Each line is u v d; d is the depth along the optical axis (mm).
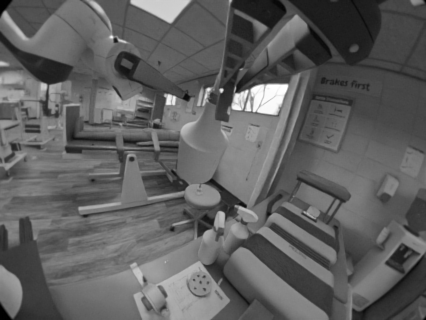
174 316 200
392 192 624
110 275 236
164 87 166
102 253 730
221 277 339
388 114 677
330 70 1047
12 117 1693
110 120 4167
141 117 6257
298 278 262
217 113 136
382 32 340
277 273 278
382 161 751
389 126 683
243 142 2028
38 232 516
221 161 2421
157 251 956
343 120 1017
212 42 1426
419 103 406
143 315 178
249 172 1945
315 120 1236
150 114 6860
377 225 734
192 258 383
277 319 189
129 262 769
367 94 806
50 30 63
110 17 906
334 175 1107
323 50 53
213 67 2228
